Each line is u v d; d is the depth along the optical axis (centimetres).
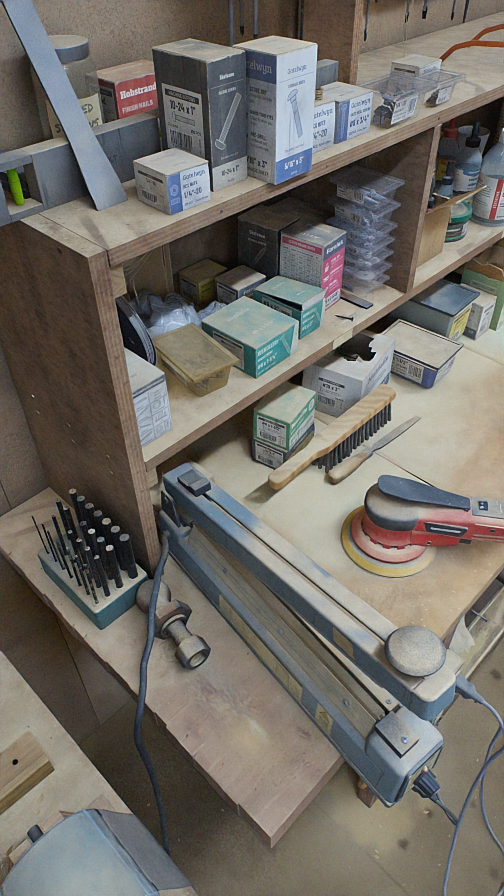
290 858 145.3
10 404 97.8
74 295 66.5
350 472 110.8
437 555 99.8
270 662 84.6
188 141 69.9
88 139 67.0
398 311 137.6
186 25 88.5
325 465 112.1
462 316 134.1
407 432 120.4
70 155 67.2
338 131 80.8
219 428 121.9
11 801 74.0
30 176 66.5
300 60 66.2
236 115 68.3
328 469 112.4
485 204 125.9
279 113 67.6
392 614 92.4
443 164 139.1
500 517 91.8
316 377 120.1
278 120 68.0
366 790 147.8
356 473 112.8
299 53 65.7
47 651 134.9
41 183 66.4
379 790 73.8
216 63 63.3
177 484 90.3
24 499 109.3
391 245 107.3
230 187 72.1
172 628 86.8
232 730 80.6
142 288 101.3
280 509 107.0
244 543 79.3
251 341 91.0
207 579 91.4
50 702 145.0
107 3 79.3
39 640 131.1
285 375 95.3
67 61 71.2
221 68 64.0
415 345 128.9
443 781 156.7
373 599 94.2
